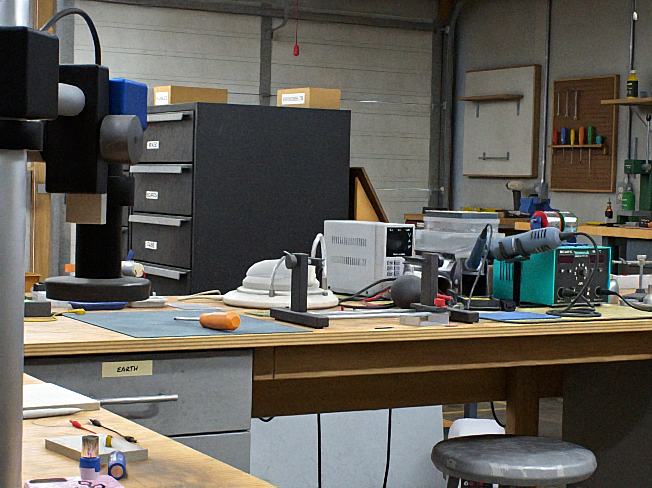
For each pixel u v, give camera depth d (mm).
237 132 4512
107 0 7462
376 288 2775
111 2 7509
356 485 4681
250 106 4530
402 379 3050
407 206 8522
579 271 2725
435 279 2413
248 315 2425
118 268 1171
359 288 2821
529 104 7951
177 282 4568
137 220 4803
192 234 4474
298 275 2284
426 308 2413
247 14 7903
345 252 2859
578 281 2731
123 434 1275
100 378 2023
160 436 1270
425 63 8532
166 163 4972
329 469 4636
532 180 8019
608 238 6476
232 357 2127
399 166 8477
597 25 7518
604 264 2772
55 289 1146
